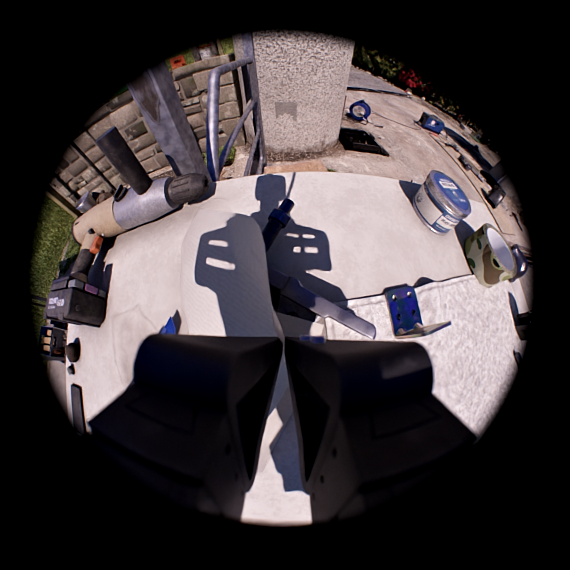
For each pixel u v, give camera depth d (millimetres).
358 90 2530
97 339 193
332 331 191
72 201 1239
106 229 206
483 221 247
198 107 927
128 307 210
